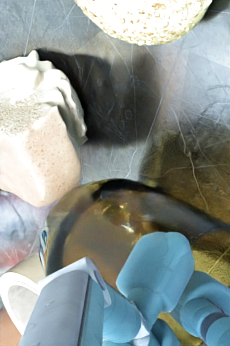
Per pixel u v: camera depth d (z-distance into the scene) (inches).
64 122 11.40
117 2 8.09
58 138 10.63
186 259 7.81
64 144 10.76
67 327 3.95
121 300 6.38
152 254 7.75
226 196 10.70
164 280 7.63
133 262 7.84
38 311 4.61
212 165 10.51
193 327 7.95
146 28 8.31
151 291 7.56
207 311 7.81
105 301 5.48
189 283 8.55
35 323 4.32
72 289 4.78
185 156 10.88
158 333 8.06
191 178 11.10
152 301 7.53
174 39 8.87
